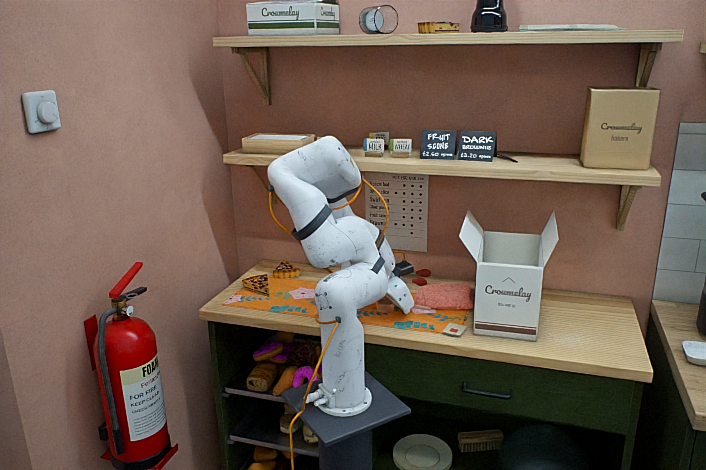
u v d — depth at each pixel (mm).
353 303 1232
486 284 1536
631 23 1587
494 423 2073
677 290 1755
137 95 1585
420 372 1604
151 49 1625
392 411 1312
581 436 1988
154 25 1629
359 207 1991
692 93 1595
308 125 1956
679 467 1340
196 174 1891
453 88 1779
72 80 1363
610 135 1512
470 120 1793
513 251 1757
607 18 1601
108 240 1524
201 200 1932
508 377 1530
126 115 1550
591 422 1499
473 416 2090
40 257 1317
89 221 1453
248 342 2028
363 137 1911
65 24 1330
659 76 1606
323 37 1596
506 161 1646
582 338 1564
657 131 1649
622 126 1498
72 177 1388
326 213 1250
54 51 1307
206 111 1916
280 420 1959
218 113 1988
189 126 1831
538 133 1745
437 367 1584
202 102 1890
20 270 1268
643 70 1517
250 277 1914
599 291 1834
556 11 1633
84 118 1409
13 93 1215
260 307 1769
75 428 1466
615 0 1582
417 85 1808
